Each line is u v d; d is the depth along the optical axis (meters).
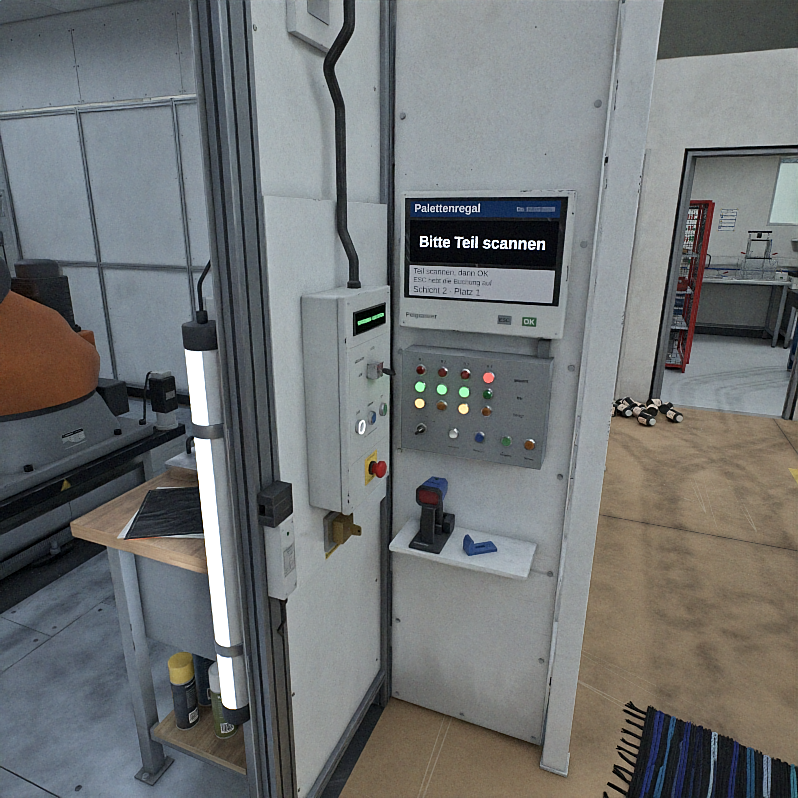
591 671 2.079
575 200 1.261
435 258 1.408
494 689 1.775
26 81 4.629
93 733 1.805
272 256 1.007
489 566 1.475
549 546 1.571
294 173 1.076
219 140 0.888
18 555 2.554
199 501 1.494
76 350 2.816
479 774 1.688
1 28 4.635
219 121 0.868
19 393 2.507
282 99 1.013
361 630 1.679
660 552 2.832
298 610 1.298
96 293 4.998
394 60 1.445
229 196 0.897
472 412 1.458
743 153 4.376
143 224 4.595
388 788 1.644
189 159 4.265
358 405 1.182
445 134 1.378
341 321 1.084
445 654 1.811
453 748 1.771
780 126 4.246
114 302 4.947
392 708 1.915
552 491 1.524
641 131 1.170
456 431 1.485
